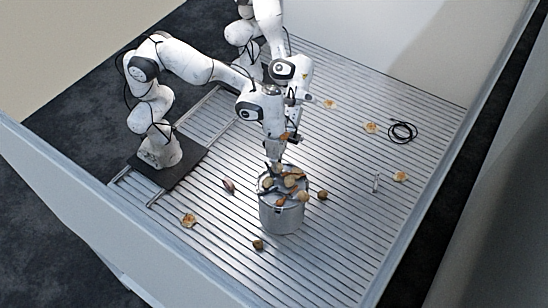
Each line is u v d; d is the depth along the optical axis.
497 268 1.369
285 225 1.683
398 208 1.837
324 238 1.752
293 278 1.648
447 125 2.138
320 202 1.873
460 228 2.538
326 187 1.908
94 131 3.314
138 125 1.639
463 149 3.168
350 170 1.979
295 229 1.755
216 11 4.302
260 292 1.615
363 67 2.410
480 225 1.999
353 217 1.812
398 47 2.194
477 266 1.643
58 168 0.851
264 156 2.021
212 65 1.412
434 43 2.051
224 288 0.683
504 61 1.022
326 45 2.492
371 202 1.871
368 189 1.899
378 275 0.695
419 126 2.129
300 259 1.696
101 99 3.533
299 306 1.581
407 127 2.129
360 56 2.391
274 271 1.666
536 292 0.971
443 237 2.724
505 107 3.432
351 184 1.931
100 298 2.501
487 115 3.379
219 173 1.962
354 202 1.858
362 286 1.630
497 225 1.671
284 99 1.540
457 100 2.196
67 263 2.639
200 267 0.706
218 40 4.008
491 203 2.014
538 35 3.950
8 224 2.812
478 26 1.863
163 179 1.912
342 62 2.438
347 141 2.073
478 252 1.749
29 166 1.133
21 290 2.535
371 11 2.144
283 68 1.587
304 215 1.826
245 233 1.770
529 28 4.078
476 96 0.948
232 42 2.015
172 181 1.905
